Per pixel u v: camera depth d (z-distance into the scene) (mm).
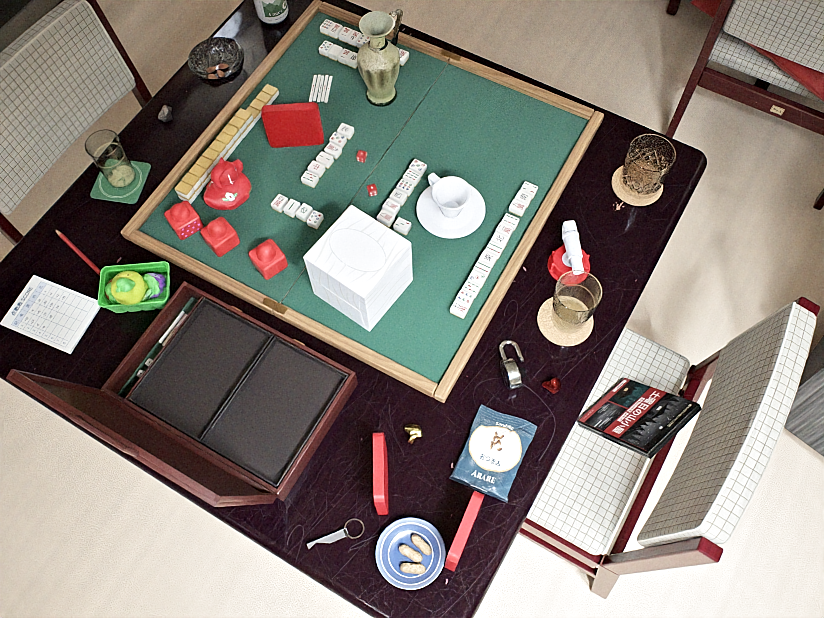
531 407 1216
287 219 1363
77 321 1288
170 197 1387
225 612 1631
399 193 1364
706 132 2172
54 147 1603
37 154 1573
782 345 1172
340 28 1540
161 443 1074
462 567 1112
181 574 1666
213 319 1260
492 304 1272
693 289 1954
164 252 1325
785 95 2228
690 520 1098
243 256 1331
